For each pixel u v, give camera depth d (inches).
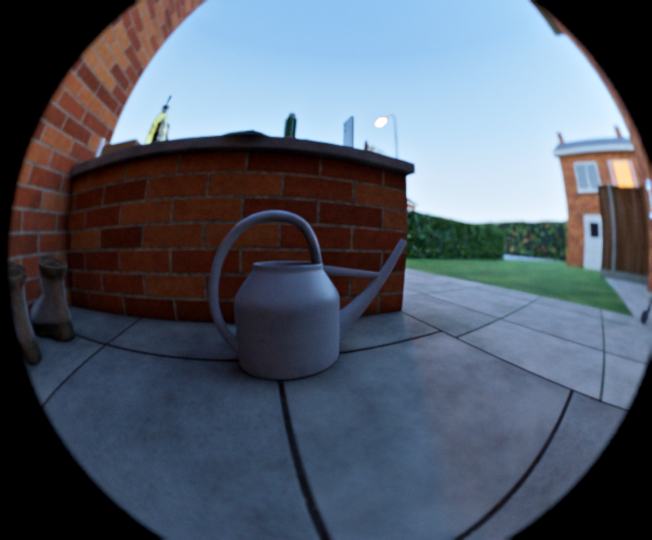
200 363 12.38
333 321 14.47
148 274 17.31
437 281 55.04
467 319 23.85
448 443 6.23
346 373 13.73
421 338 19.40
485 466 3.89
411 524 2.14
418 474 4.79
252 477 4.48
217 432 6.57
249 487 3.89
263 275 12.63
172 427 5.62
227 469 4.51
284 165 21.68
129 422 4.13
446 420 7.95
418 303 32.81
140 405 5.81
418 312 28.06
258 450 6.16
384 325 23.44
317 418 9.01
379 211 26.12
